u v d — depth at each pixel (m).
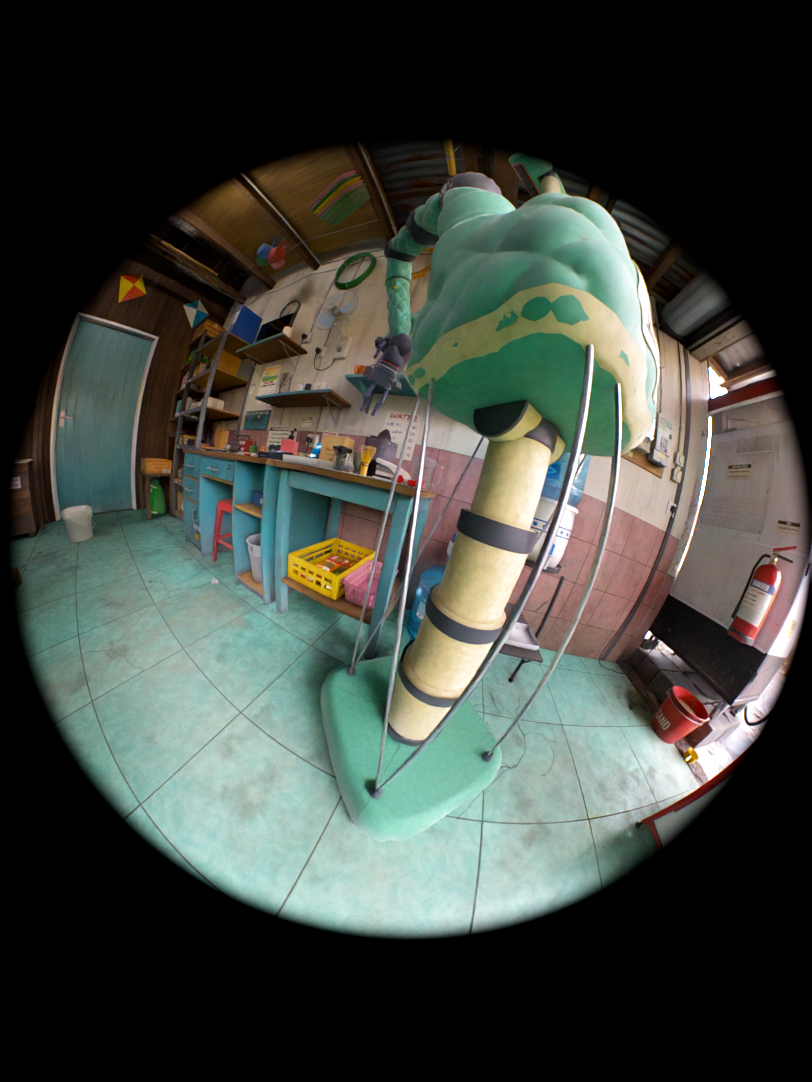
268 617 0.829
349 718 0.388
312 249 0.683
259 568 0.918
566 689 0.729
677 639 0.581
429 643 0.306
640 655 0.818
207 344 0.879
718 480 0.439
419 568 1.174
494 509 0.251
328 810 0.229
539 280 0.066
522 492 0.234
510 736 0.508
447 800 0.228
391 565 0.661
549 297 0.070
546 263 0.056
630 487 0.753
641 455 0.683
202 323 1.018
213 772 0.195
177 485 1.377
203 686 0.394
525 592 0.124
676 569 0.735
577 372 0.112
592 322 0.069
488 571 0.254
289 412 1.208
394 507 0.630
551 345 0.101
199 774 0.169
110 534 0.691
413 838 0.194
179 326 0.813
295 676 0.599
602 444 0.199
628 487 0.757
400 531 0.630
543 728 0.530
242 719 0.371
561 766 0.361
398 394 0.990
